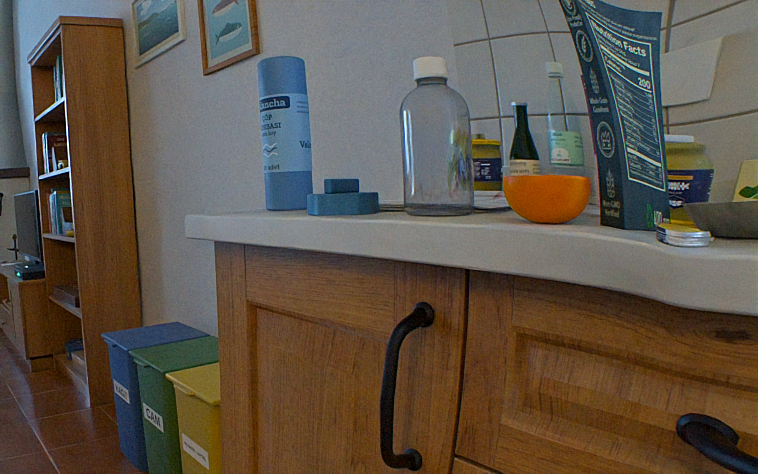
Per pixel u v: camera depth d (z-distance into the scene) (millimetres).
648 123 235
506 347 331
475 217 382
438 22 906
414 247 364
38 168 2852
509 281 325
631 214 250
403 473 432
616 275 216
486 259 309
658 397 183
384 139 1104
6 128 4506
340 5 1144
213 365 1489
